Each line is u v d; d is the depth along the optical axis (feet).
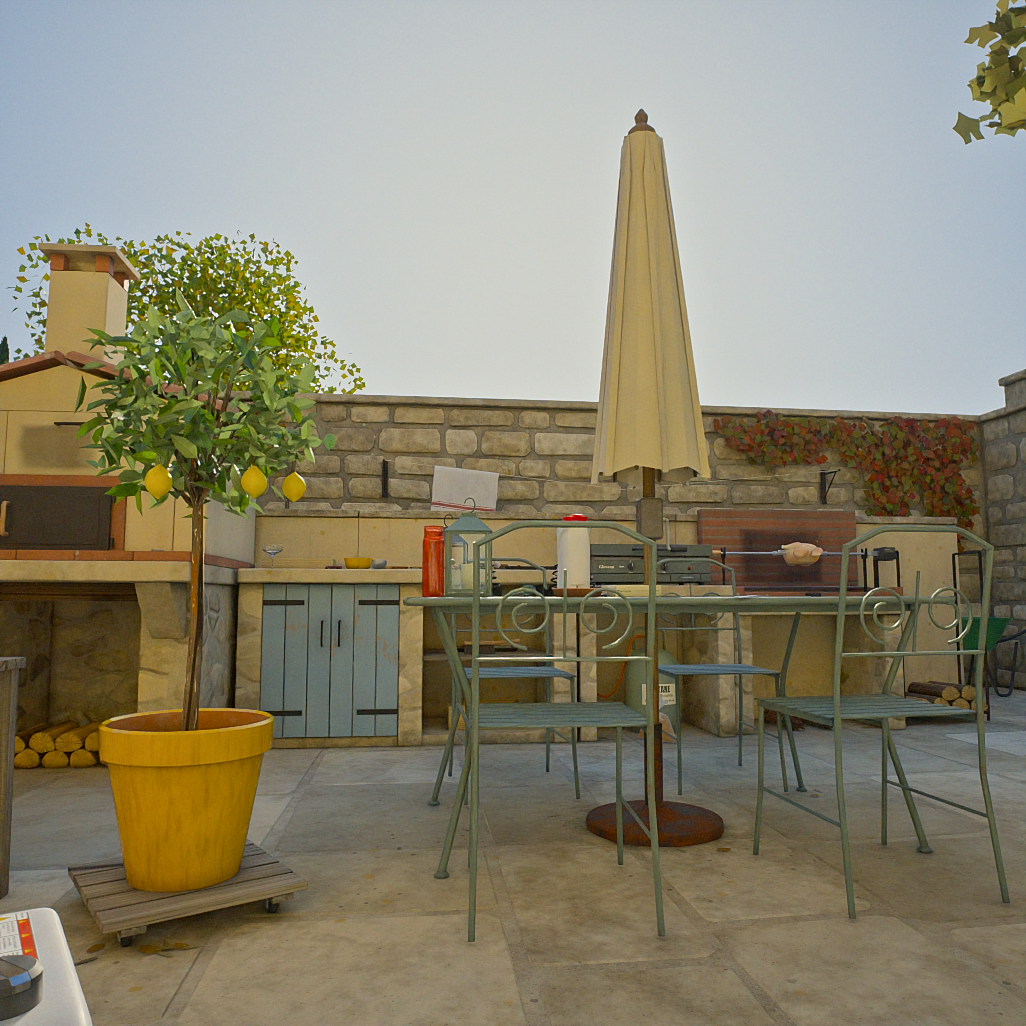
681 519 16.060
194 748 5.761
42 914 3.071
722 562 15.000
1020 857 7.322
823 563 16.099
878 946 5.488
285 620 13.046
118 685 13.976
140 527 11.300
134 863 5.855
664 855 7.517
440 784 9.393
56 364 11.516
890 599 7.555
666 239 8.875
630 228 8.911
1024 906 6.152
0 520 10.813
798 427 20.977
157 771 5.744
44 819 8.622
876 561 15.359
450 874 7.005
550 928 5.854
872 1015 4.568
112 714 13.914
